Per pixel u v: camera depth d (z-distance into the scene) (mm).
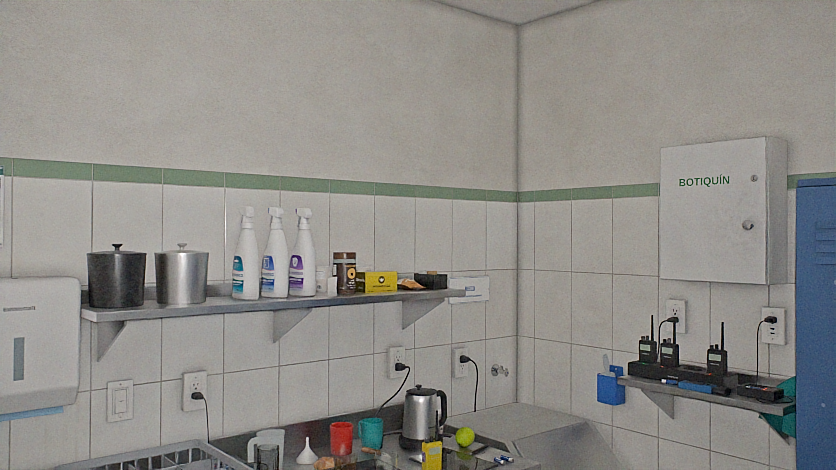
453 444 2487
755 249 2165
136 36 2068
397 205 2697
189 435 2168
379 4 2644
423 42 2783
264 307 2033
